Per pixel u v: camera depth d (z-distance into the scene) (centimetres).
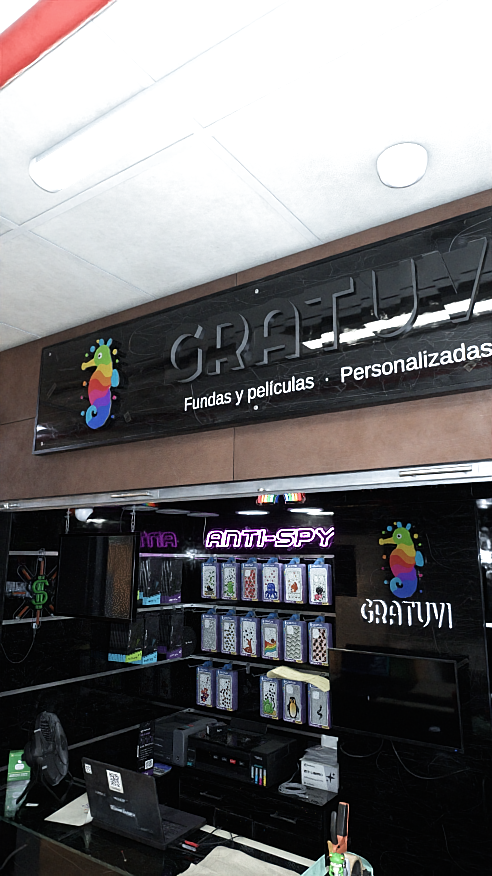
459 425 122.0
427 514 249.5
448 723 222.1
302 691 285.0
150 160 119.9
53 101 104.9
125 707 288.8
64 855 179.3
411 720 230.2
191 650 325.6
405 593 246.4
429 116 107.7
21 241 151.8
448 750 221.0
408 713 231.1
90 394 185.7
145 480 172.1
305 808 242.3
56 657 259.4
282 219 141.1
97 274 169.2
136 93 103.0
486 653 227.2
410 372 127.0
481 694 224.4
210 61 93.0
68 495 191.8
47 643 256.5
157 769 276.1
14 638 243.6
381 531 259.9
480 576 233.3
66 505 192.4
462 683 229.0
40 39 75.1
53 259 160.9
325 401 137.9
